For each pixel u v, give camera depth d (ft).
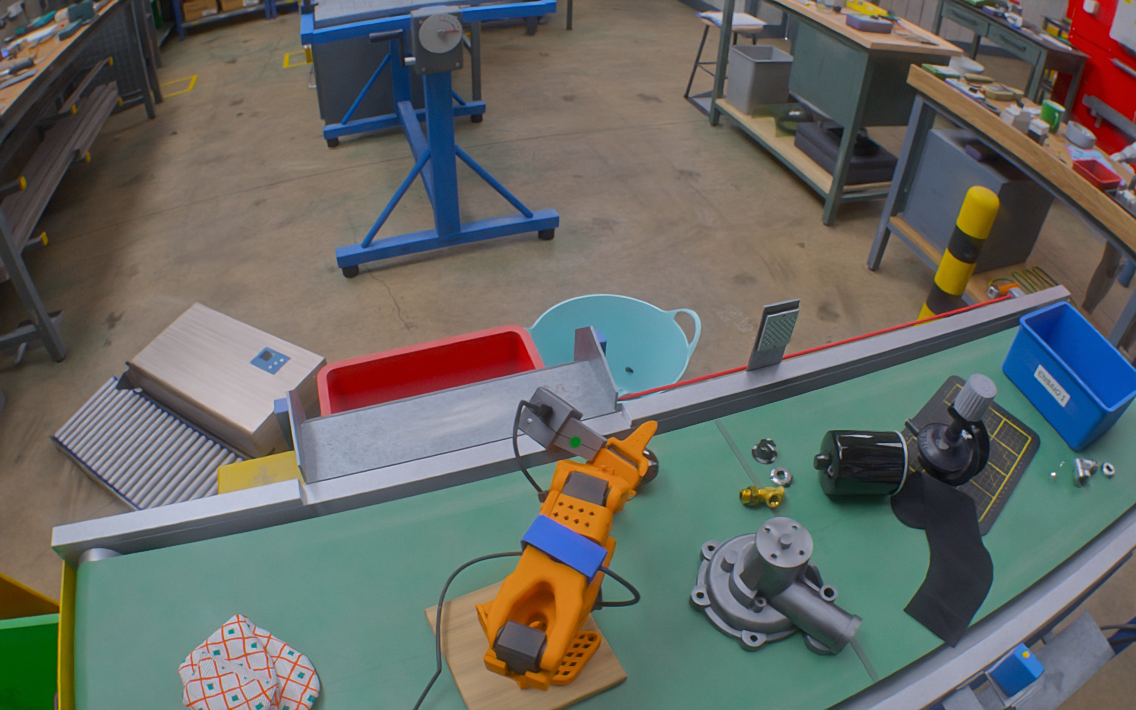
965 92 5.933
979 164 6.114
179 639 1.913
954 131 6.716
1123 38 8.210
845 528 2.363
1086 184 4.627
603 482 1.748
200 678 1.715
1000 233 6.419
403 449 2.596
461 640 1.984
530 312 7.264
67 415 5.887
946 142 6.449
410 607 2.103
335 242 8.154
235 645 1.849
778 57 10.059
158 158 10.138
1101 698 3.927
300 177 9.401
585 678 1.908
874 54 7.050
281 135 10.522
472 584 2.181
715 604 2.066
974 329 3.246
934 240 7.041
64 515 5.011
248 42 14.968
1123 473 2.508
